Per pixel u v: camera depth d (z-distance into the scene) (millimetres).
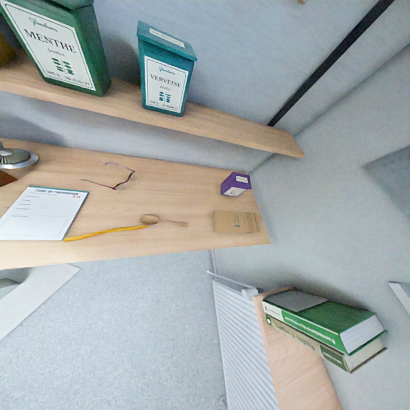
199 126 357
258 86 402
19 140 499
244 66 354
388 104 363
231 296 820
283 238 626
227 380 798
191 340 984
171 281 1129
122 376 804
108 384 774
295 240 573
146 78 260
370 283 370
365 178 394
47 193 433
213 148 638
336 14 285
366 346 309
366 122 400
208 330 1044
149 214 517
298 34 308
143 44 218
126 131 510
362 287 384
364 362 288
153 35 221
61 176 483
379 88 381
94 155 569
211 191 681
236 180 598
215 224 568
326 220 475
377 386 347
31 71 259
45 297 855
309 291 509
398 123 346
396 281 332
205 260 1307
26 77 247
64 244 390
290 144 501
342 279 425
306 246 531
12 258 343
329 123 488
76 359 782
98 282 979
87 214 448
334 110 476
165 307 1030
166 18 271
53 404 690
